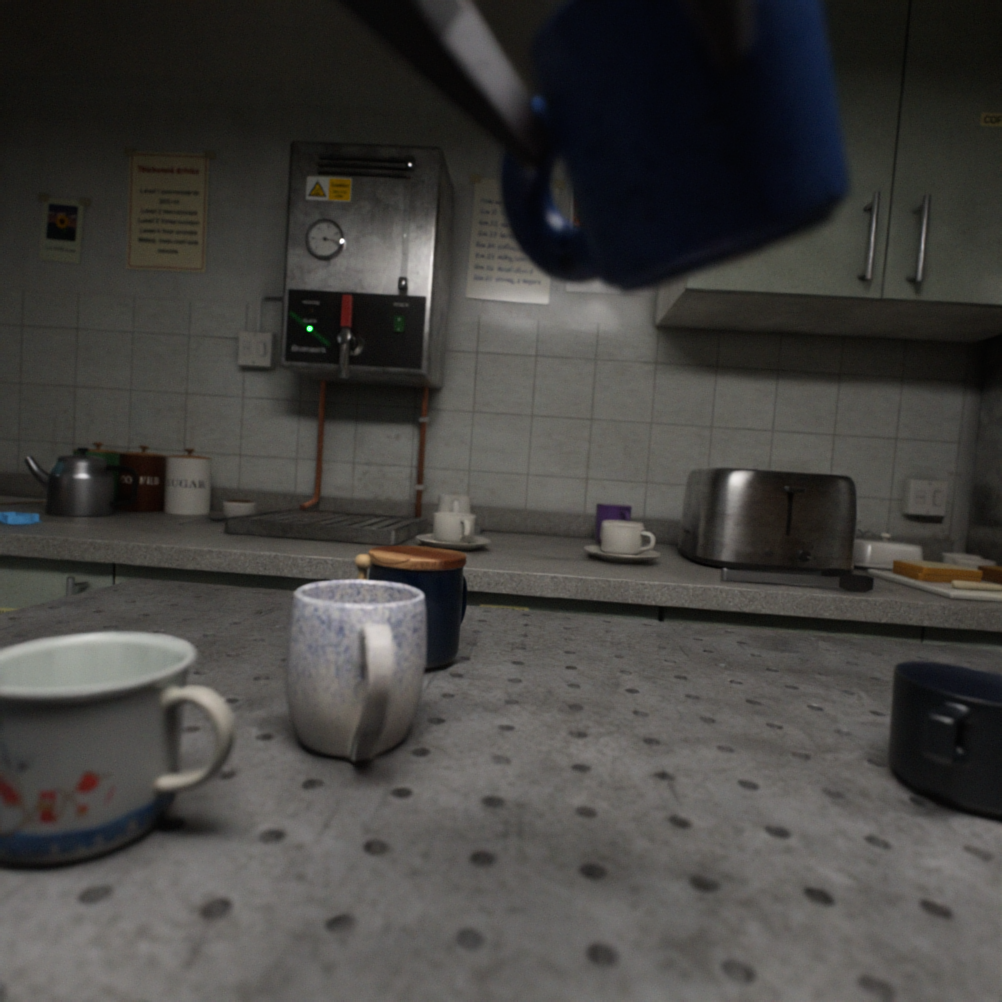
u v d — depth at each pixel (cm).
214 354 161.3
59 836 25.9
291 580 102.7
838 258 121.8
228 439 162.2
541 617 77.9
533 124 20.1
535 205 25.3
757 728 46.8
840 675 61.8
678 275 19.2
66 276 162.4
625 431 157.0
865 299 123.1
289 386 160.7
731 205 17.4
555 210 25.8
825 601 95.9
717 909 26.5
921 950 24.9
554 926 24.9
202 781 28.3
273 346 158.4
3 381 164.5
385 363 137.4
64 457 131.0
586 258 24.2
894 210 120.8
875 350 153.0
